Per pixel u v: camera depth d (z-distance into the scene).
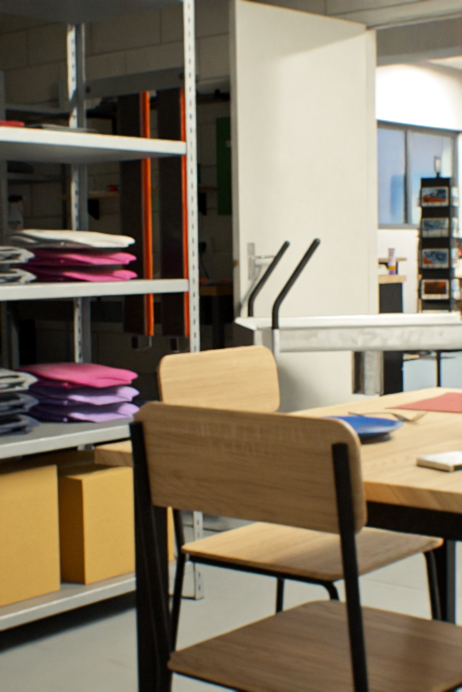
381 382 4.677
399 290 6.103
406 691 1.647
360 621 1.539
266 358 2.765
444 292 7.288
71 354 6.868
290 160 5.177
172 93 3.799
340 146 5.407
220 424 1.642
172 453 1.712
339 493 1.510
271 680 1.700
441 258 7.281
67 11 3.727
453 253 7.295
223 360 2.646
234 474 1.643
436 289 7.304
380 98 12.238
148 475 1.751
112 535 3.544
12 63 7.029
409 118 12.653
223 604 3.691
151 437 1.734
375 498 1.584
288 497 1.588
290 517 1.592
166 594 1.933
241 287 4.996
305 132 5.238
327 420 1.524
